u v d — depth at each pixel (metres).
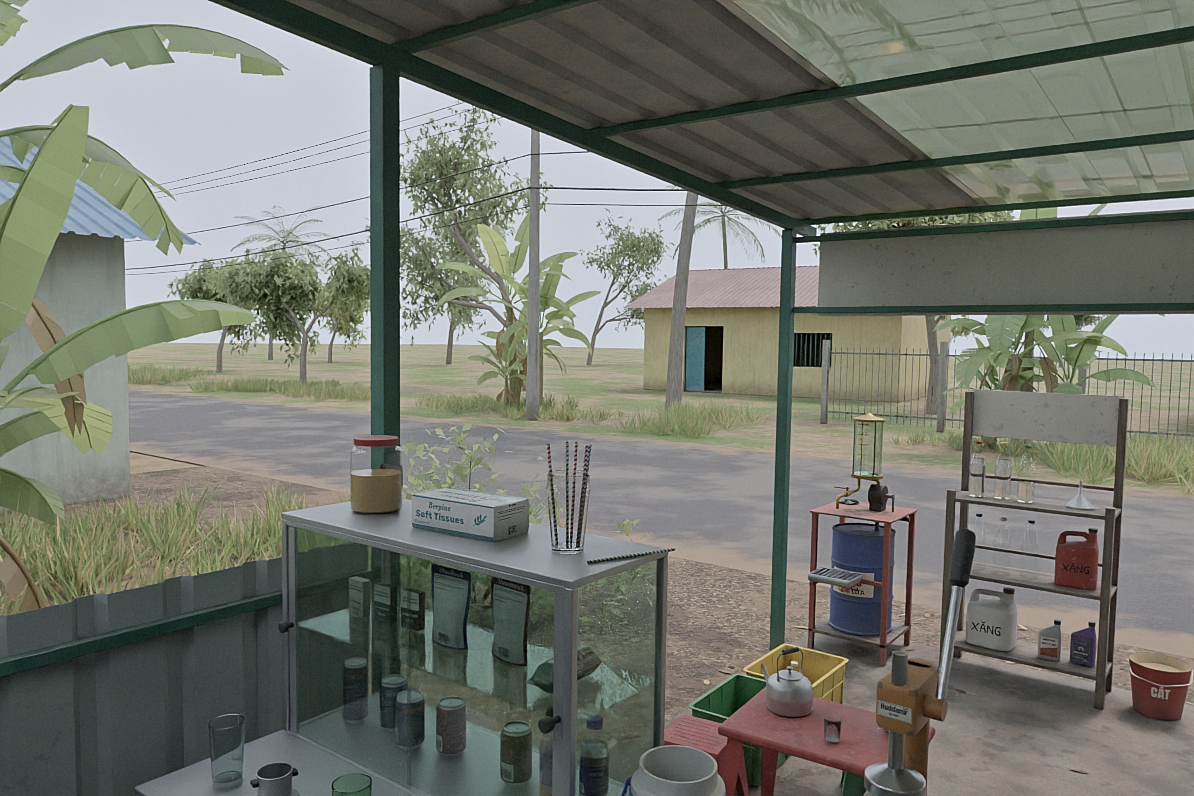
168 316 4.212
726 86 2.650
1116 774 3.603
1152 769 3.651
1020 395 4.688
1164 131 2.867
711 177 3.808
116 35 4.895
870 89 2.535
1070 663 4.417
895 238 4.154
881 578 4.886
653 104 2.857
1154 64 2.316
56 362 3.863
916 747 1.325
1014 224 3.805
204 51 5.062
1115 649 5.098
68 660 1.863
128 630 1.933
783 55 2.429
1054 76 2.437
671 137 3.226
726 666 4.742
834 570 4.893
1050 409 4.602
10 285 3.607
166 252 6.124
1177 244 3.471
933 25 2.146
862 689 4.447
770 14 2.131
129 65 4.840
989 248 3.899
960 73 2.382
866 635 4.896
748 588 6.244
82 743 1.915
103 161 5.155
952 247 3.996
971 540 1.305
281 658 2.276
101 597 1.918
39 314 4.301
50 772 1.847
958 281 3.987
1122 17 2.048
